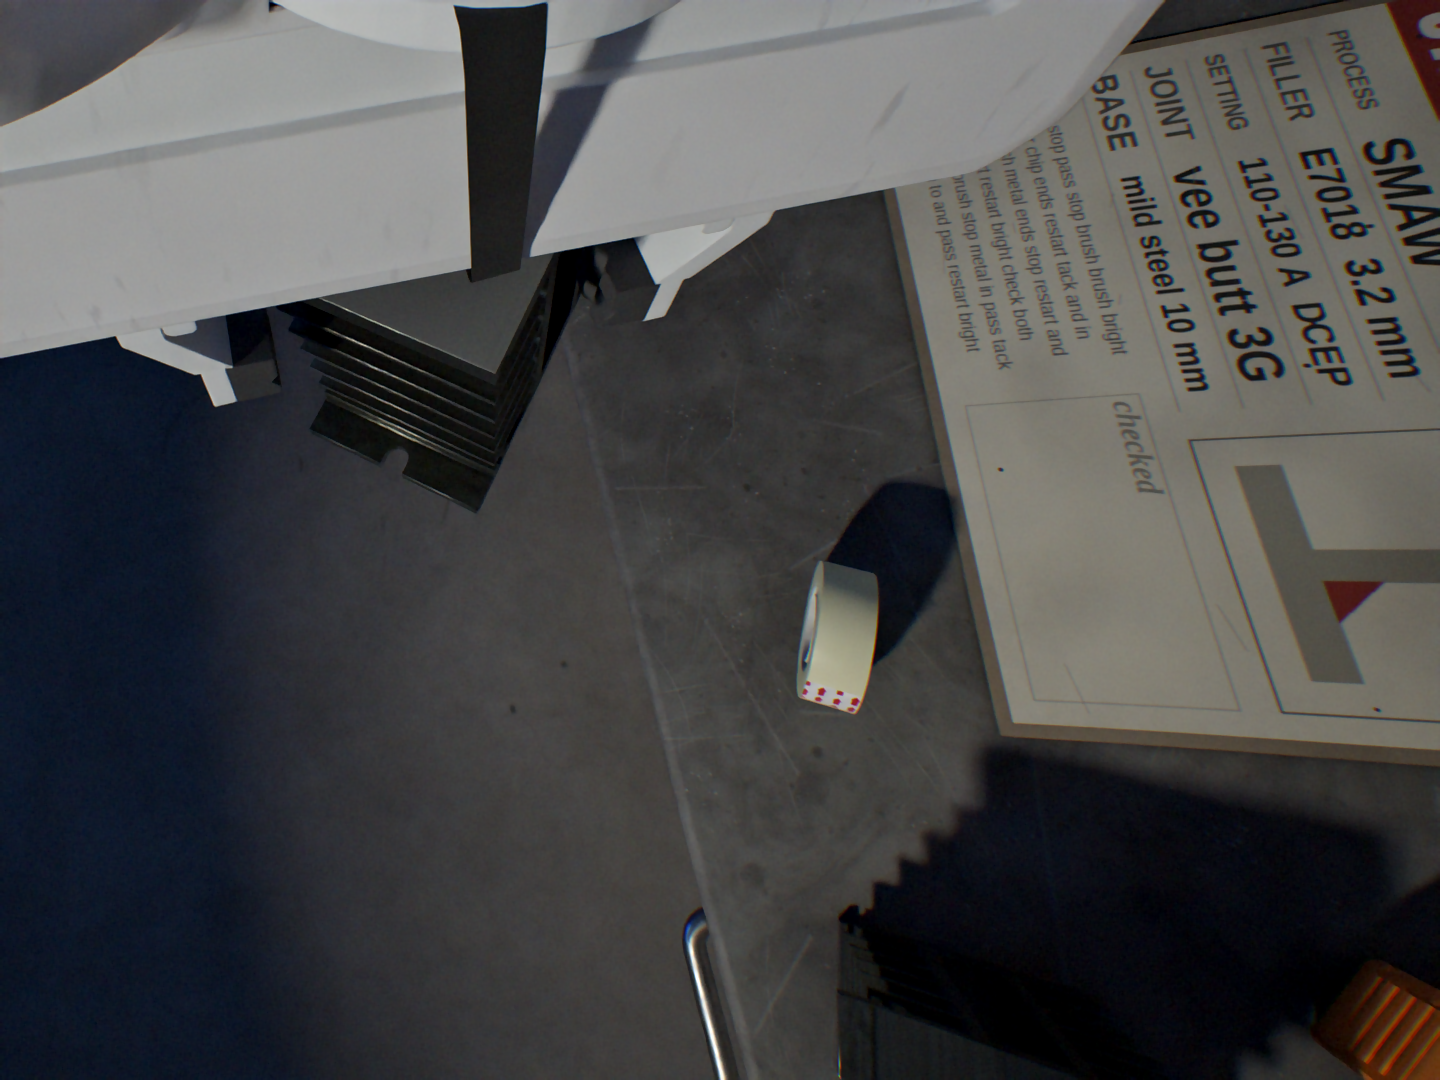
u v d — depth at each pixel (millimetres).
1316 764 304
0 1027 1239
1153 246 360
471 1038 1020
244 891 1166
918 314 385
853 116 124
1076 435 351
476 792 1095
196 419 1410
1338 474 321
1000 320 373
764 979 341
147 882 1220
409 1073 1034
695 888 980
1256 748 308
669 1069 944
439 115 107
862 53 113
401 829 1115
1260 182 354
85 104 98
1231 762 311
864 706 354
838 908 339
